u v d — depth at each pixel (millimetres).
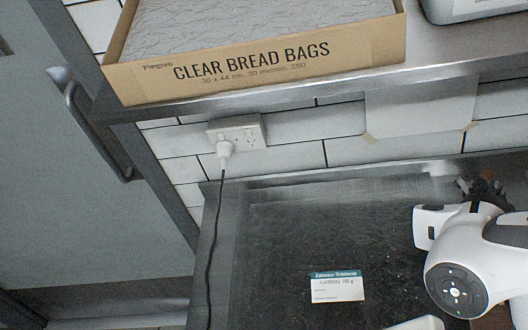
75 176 1293
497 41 568
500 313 869
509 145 1036
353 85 590
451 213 639
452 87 903
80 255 1636
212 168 1128
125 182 1209
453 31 597
